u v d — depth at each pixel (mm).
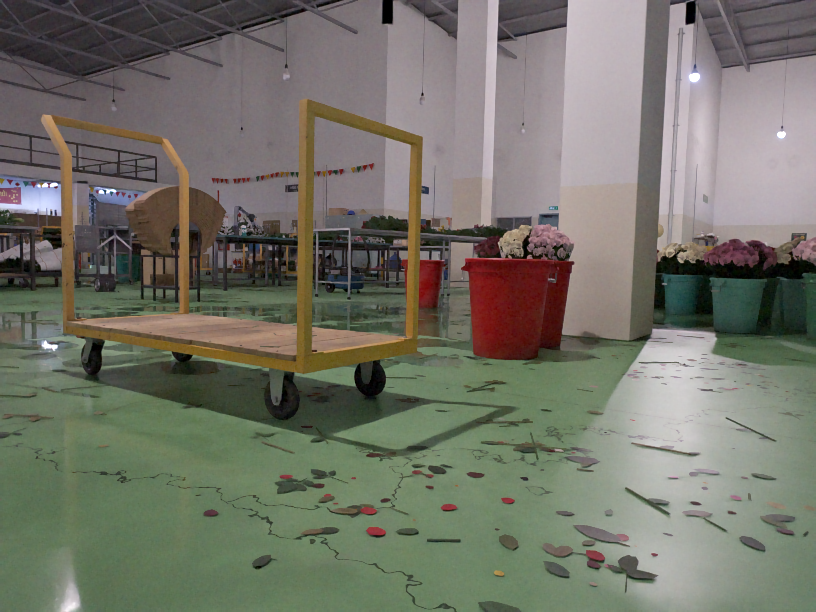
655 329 4638
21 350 2908
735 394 2286
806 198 19940
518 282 2911
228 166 21600
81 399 1957
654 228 4149
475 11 11394
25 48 24012
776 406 2100
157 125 23868
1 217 7279
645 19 3684
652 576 916
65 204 2298
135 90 24599
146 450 1460
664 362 3001
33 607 802
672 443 1625
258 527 1057
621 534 1061
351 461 1416
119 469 1326
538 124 19598
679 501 1221
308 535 1031
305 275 1606
